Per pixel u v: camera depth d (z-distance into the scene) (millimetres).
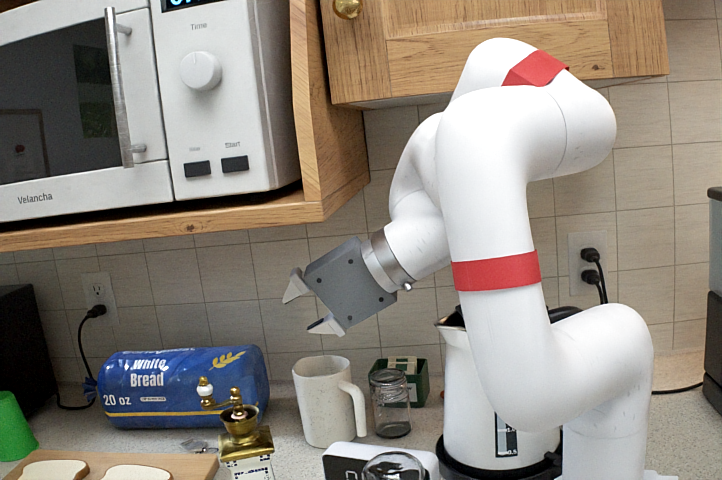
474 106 420
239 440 681
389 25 654
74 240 656
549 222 984
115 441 911
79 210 658
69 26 619
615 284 988
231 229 627
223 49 600
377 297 719
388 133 992
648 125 930
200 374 915
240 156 616
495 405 441
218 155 623
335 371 899
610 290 991
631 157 944
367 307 725
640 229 965
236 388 683
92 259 1113
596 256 935
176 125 622
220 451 674
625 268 981
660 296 981
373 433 876
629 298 989
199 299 1096
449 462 737
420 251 666
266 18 657
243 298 1084
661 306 984
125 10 606
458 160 423
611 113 473
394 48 654
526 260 404
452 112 431
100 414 1019
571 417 430
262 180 621
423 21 651
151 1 600
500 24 634
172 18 601
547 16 629
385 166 1003
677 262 966
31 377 1016
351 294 719
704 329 980
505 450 676
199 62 584
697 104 911
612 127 472
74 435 937
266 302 1079
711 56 891
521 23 630
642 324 477
